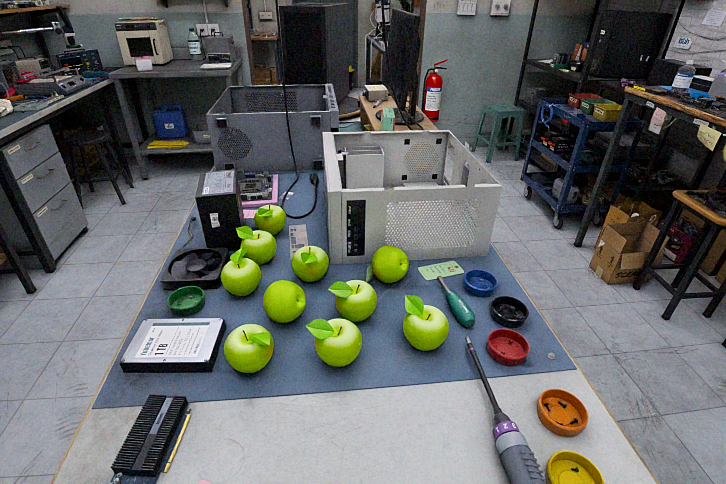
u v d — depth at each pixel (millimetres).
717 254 2089
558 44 3436
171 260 865
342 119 1883
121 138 3480
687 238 2149
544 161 3239
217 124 1229
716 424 1391
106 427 561
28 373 1557
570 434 553
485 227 889
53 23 2505
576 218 2680
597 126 2182
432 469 519
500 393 619
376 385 629
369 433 562
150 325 698
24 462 1256
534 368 658
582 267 2206
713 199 1678
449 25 3268
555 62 2997
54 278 2075
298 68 1730
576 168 2310
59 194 2193
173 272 850
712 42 2240
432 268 889
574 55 3366
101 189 2996
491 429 568
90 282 2052
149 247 2335
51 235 2109
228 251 941
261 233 888
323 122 1274
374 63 5819
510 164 3489
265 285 836
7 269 1885
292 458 530
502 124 3660
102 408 587
